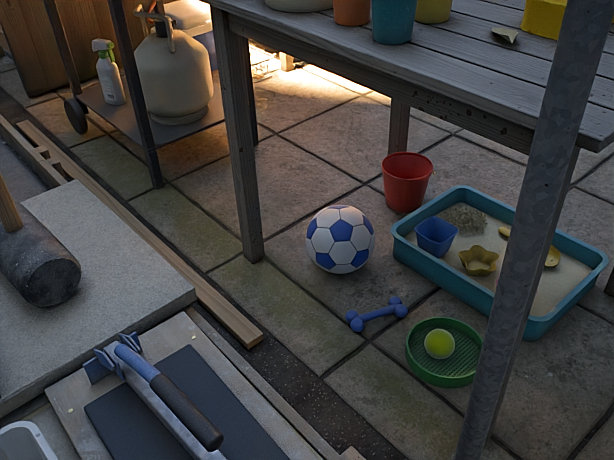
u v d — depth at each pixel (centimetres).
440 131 206.5
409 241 153.0
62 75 243.7
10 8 219.1
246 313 140.4
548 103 56.5
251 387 103.7
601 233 158.7
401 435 112.4
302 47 98.8
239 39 117.1
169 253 155.0
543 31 82.8
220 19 112.7
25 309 118.2
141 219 172.4
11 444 81.6
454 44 82.0
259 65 260.8
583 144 61.4
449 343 121.8
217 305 138.9
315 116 220.7
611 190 174.4
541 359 125.6
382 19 80.6
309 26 90.2
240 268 152.6
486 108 69.0
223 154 199.5
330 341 131.6
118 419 97.2
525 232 65.8
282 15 94.9
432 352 122.6
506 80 71.9
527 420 114.0
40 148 185.1
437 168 187.4
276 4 96.3
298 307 140.5
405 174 174.1
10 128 194.0
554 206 63.6
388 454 110.0
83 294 121.1
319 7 95.3
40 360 107.5
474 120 77.4
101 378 106.3
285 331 134.6
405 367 125.9
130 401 99.9
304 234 163.1
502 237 153.0
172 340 113.1
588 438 111.1
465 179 181.8
